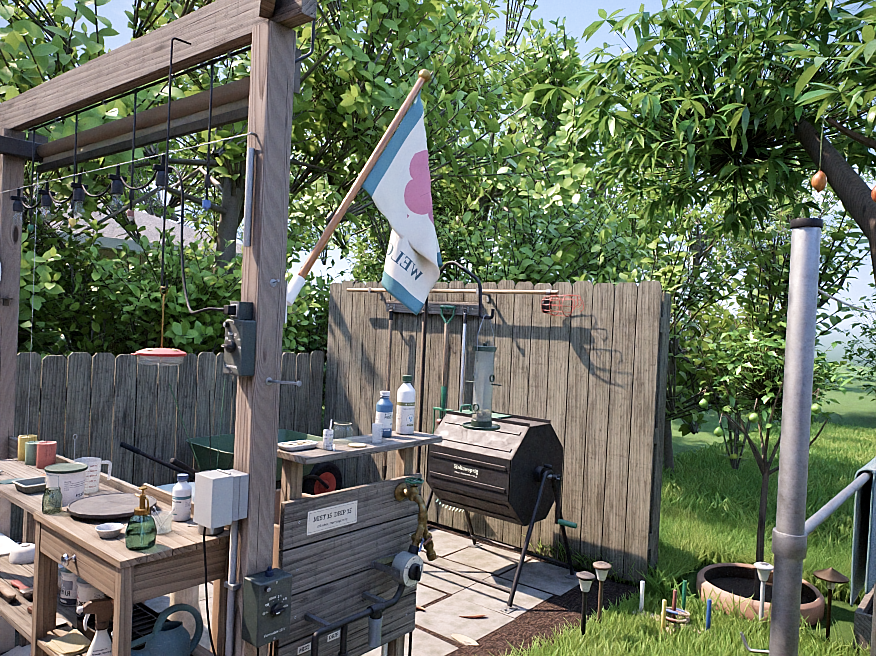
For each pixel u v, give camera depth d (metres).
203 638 3.009
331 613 2.110
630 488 4.054
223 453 4.378
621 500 4.090
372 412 5.464
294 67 1.896
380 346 5.421
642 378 4.020
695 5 5.120
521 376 4.564
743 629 3.473
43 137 3.232
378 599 2.162
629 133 5.445
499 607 3.643
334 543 2.106
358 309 5.593
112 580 1.750
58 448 4.220
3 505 3.183
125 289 6.777
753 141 5.225
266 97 1.835
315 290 7.829
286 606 1.862
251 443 1.847
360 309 5.578
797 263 1.239
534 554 4.263
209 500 1.766
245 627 1.828
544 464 3.885
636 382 4.043
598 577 3.404
